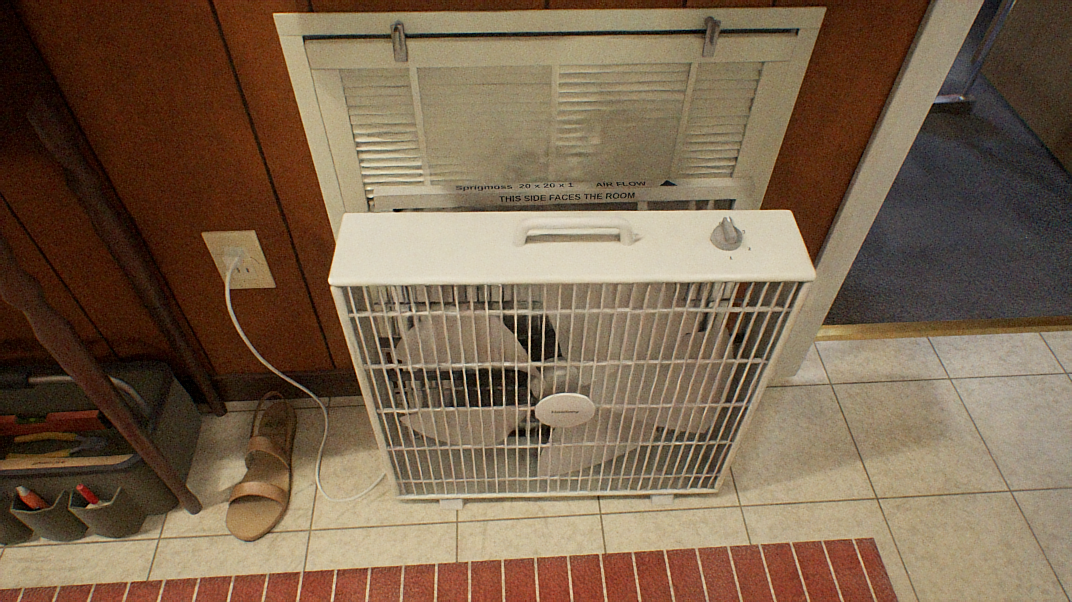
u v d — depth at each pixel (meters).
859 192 0.995
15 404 1.188
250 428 1.244
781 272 0.769
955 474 1.215
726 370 0.971
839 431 1.266
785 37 0.805
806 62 0.844
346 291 0.784
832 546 1.121
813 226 1.057
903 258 1.557
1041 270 1.542
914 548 1.128
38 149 0.866
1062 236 1.614
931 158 1.795
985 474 1.216
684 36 0.800
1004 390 1.332
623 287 0.830
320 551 1.104
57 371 1.129
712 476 1.117
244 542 1.111
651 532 1.136
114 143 0.867
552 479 1.155
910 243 1.588
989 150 1.822
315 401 1.283
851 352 1.383
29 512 1.023
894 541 1.134
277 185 0.932
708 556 1.106
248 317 1.124
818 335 1.404
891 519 1.159
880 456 1.234
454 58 0.796
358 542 1.115
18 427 1.200
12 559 1.086
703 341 0.855
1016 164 1.786
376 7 0.762
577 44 0.793
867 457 1.233
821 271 1.117
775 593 1.071
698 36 0.800
